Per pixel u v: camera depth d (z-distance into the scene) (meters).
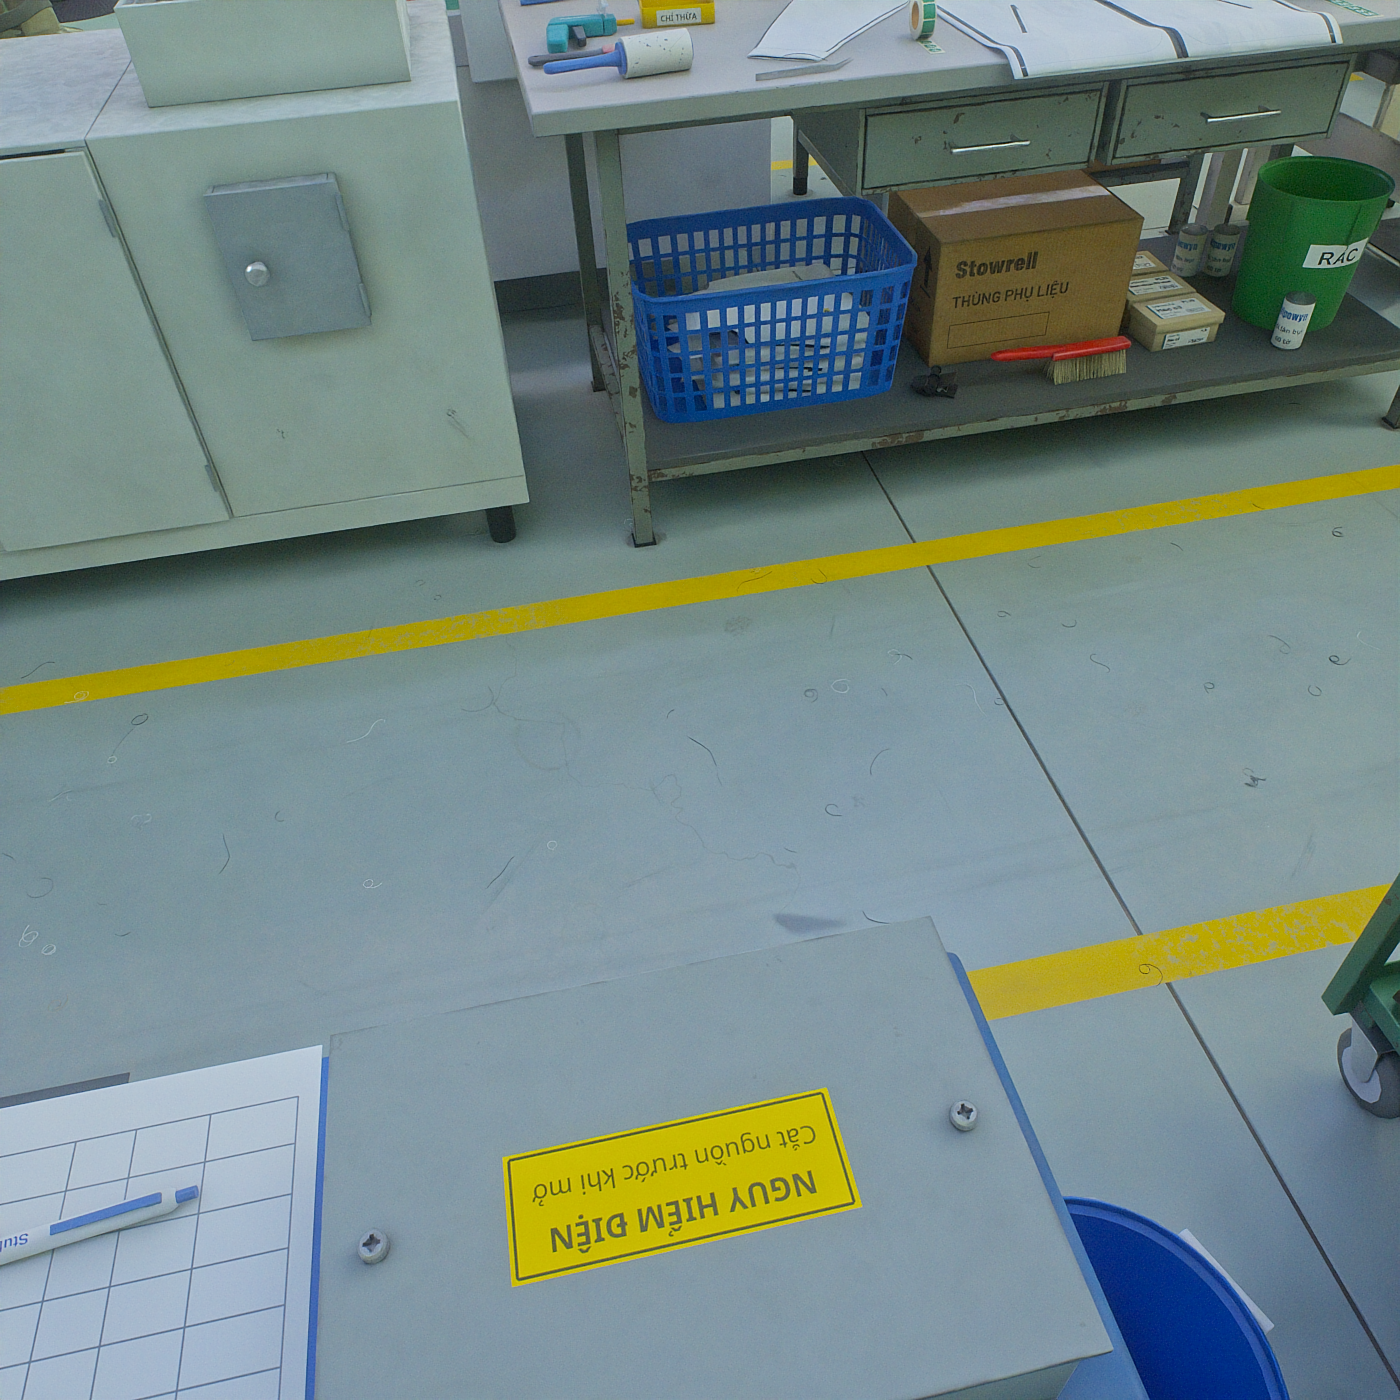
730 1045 0.394
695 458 2.038
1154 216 3.162
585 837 1.629
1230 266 2.454
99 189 1.595
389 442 1.945
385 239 1.719
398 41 1.644
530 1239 0.349
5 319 1.673
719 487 2.271
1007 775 1.682
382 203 1.683
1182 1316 0.981
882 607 1.977
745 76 1.628
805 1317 0.330
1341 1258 1.176
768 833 1.621
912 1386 0.316
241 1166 0.429
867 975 0.412
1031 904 1.513
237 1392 0.373
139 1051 1.409
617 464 2.349
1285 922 1.476
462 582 2.079
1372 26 1.703
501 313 2.897
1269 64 1.767
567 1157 0.367
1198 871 1.541
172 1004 1.456
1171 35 1.655
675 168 2.611
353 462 1.957
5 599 2.099
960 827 1.614
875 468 2.297
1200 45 1.651
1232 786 1.648
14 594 2.109
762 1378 0.319
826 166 3.049
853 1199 0.353
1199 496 2.178
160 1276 0.401
